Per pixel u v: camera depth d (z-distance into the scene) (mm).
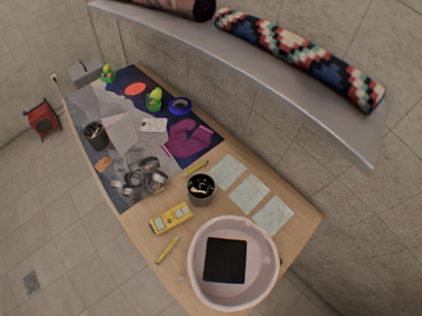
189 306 466
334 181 542
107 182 688
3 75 1239
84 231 1260
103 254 1181
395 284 451
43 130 1666
